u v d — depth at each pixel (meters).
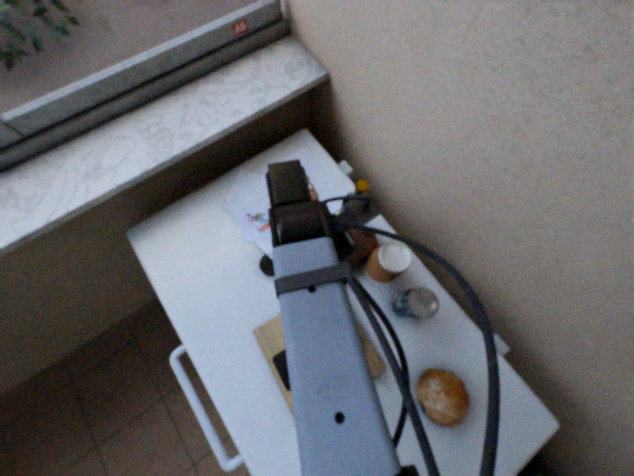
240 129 0.752
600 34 0.258
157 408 1.260
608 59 0.262
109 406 1.260
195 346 0.566
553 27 0.282
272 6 0.632
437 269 0.760
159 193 0.763
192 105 0.618
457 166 0.490
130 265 0.973
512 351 0.682
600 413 0.548
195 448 1.212
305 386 0.176
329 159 0.719
